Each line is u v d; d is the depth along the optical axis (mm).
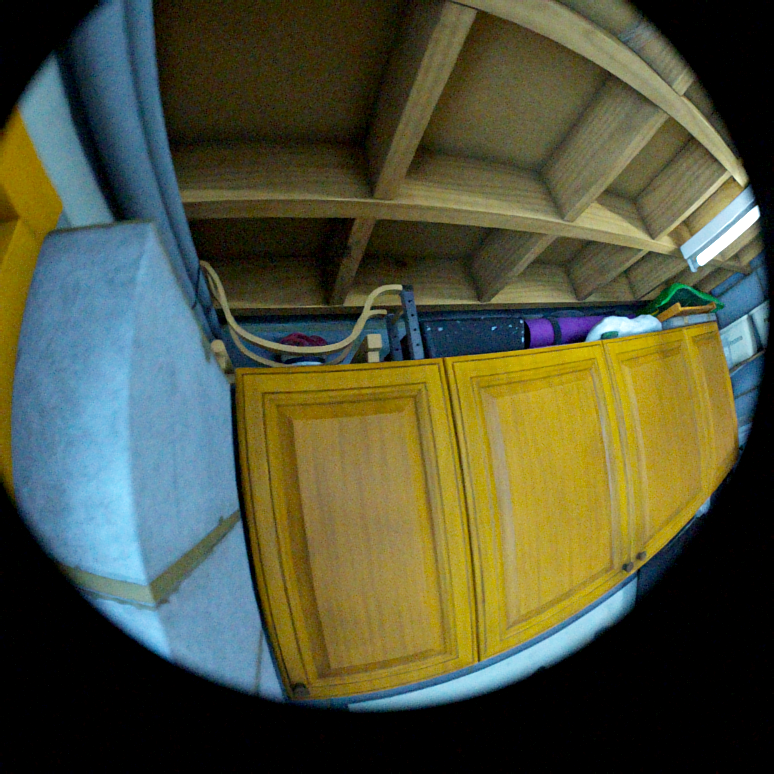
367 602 484
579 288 1122
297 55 446
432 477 612
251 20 372
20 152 125
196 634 142
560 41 300
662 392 825
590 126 552
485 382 717
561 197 675
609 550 590
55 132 169
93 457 135
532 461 660
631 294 1244
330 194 566
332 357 1003
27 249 153
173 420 232
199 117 515
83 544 111
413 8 352
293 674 376
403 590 505
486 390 716
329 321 1047
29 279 158
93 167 251
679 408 820
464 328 781
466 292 1038
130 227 193
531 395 725
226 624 219
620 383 794
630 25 340
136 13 172
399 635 457
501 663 637
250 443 571
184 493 226
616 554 585
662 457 729
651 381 830
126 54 179
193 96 472
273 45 421
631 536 610
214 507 320
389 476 599
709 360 970
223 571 280
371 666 417
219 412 446
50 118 156
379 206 593
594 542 594
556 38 297
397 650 439
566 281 1162
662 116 387
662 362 875
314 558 508
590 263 1062
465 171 667
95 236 184
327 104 545
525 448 670
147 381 187
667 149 625
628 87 426
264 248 912
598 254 1021
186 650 114
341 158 608
